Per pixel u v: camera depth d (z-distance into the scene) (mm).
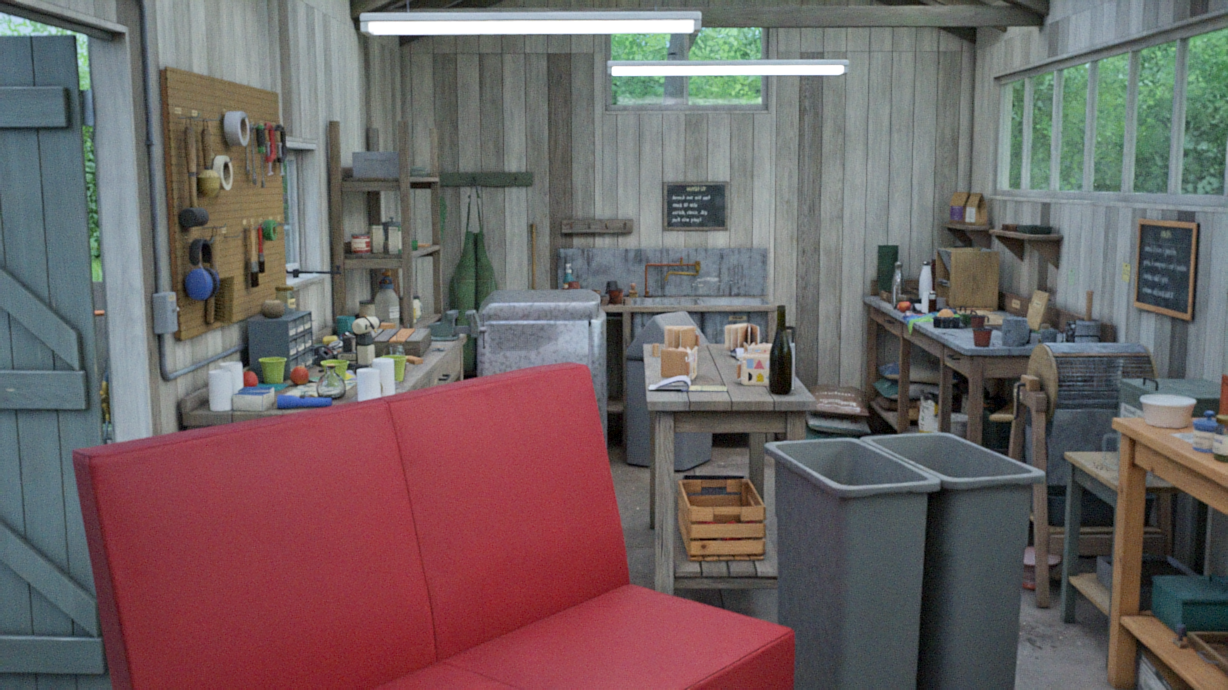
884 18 6045
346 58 5907
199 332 3819
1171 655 3398
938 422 5741
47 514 3503
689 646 2645
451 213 7420
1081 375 4725
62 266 3396
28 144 3353
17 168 3365
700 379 4494
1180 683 3470
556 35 7264
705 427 4143
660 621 2770
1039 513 4452
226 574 2241
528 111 7329
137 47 3406
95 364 3432
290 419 2437
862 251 7428
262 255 4367
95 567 2136
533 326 6010
